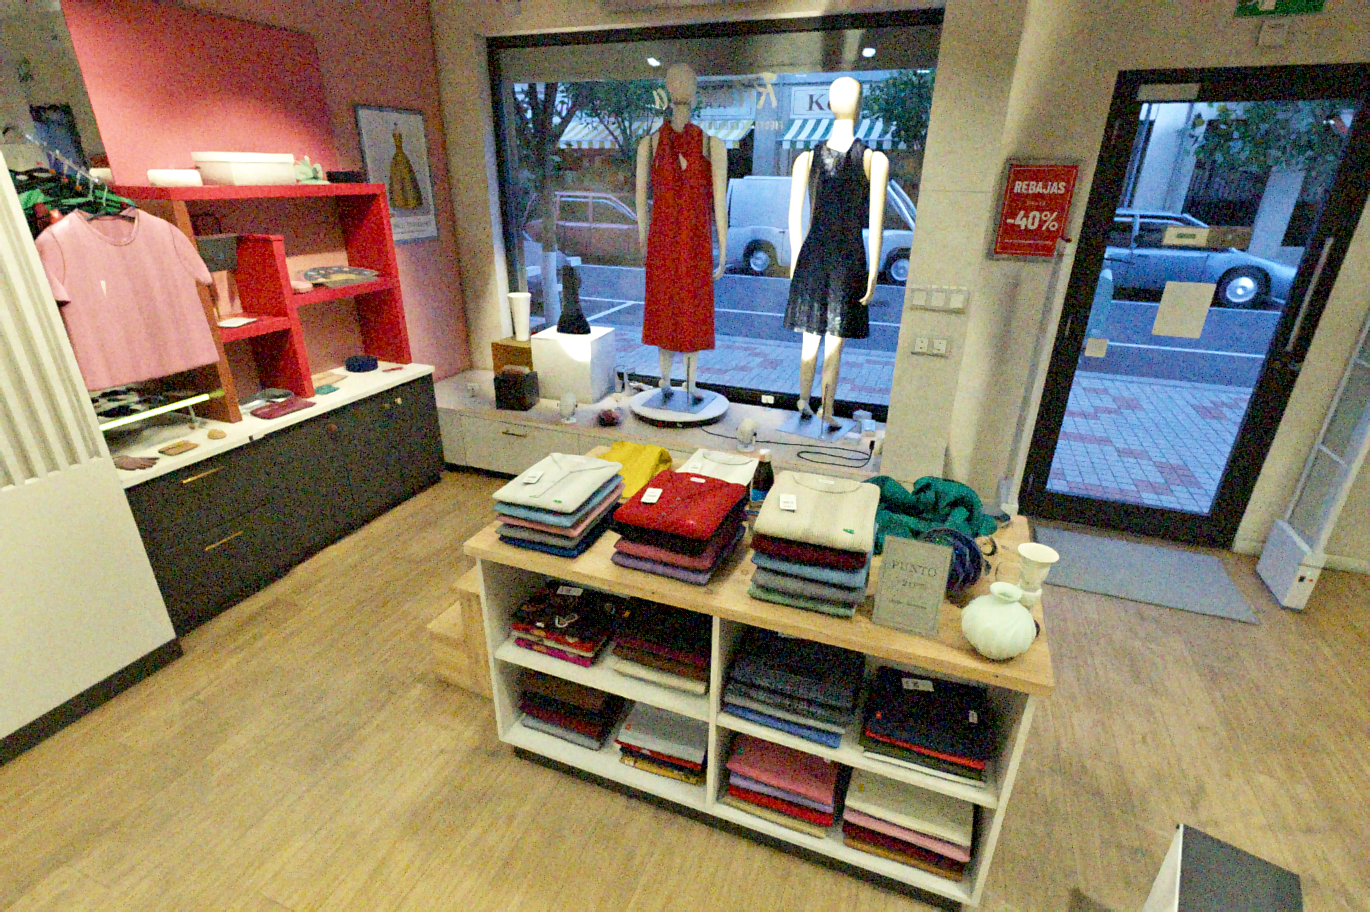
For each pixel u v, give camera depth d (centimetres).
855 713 183.1
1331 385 311.3
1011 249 337.8
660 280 367.4
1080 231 326.0
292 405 311.9
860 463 340.2
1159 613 301.2
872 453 352.5
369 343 392.4
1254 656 275.0
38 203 222.8
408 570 325.6
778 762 188.6
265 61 315.3
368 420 350.5
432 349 451.3
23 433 210.0
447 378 467.6
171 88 280.5
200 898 179.1
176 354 258.9
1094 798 211.4
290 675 257.7
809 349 371.4
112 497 235.9
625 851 193.0
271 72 318.7
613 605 207.2
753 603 163.6
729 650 182.6
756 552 161.2
